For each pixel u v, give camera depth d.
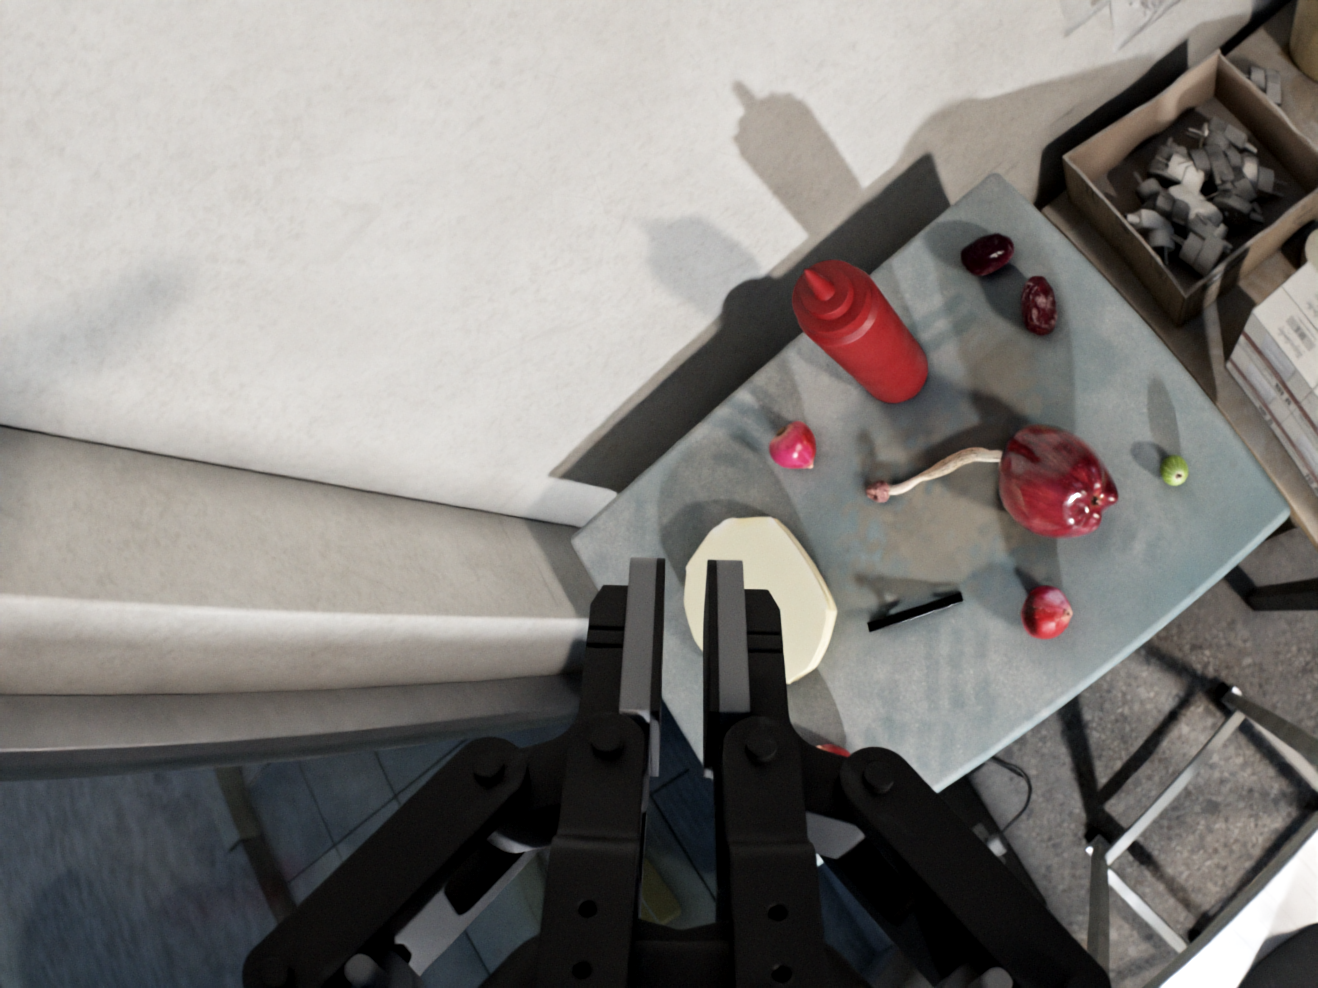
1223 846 1.270
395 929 0.104
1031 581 0.566
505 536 0.798
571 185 0.511
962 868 0.110
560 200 0.517
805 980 0.094
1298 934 0.540
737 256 0.675
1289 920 0.551
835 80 0.542
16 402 0.369
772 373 0.680
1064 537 0.514
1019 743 1.503
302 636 0.535
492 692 0.796
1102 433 0.550
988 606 0.580
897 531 0.619
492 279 0.546
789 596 0.631
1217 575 0.500
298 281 0.448
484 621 0.685
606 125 0.480
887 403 0.631
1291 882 0.557
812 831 0.127
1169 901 1.306
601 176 0.518
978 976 0.104
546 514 0.876
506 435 0.715
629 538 0.729
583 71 0.433
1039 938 0.101
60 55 0.240
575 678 0.931
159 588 0.420
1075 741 1.450
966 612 0.587
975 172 0.743
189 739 0.480
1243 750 1.279
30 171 0.274
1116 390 0.546
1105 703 1.430
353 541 0.606
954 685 0.586
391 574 0.619
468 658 0.732
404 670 0.677
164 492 0.467
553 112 0.449
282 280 0.439
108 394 0.416
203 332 0.431
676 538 0.707
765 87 0.517
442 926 0.116
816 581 0.622
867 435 0.637
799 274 0.747
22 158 0.265
